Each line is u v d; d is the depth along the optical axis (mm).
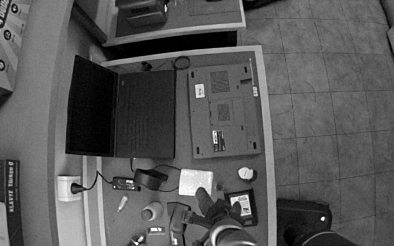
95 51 996
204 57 940
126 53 1182
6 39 339
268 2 1861
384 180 1502
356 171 1553
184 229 540
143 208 876
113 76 916
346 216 1510
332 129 1631
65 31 385
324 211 1369
